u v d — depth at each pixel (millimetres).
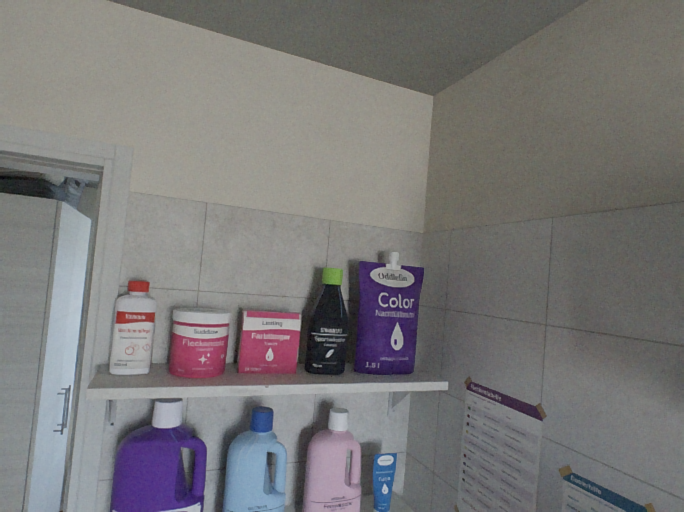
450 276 1056
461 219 1042
